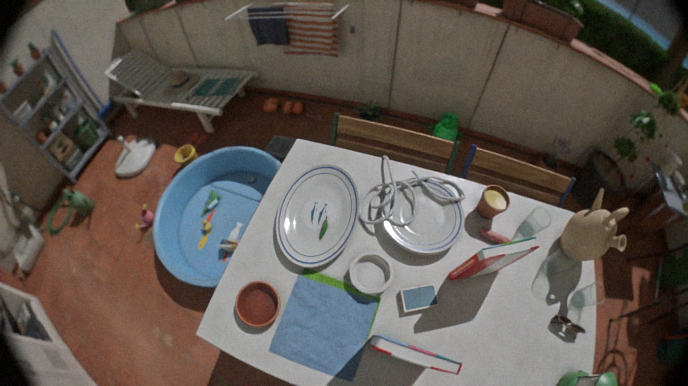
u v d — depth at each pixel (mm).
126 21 1792
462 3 1157
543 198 801
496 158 793
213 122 2100
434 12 1262
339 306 607
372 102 2030
